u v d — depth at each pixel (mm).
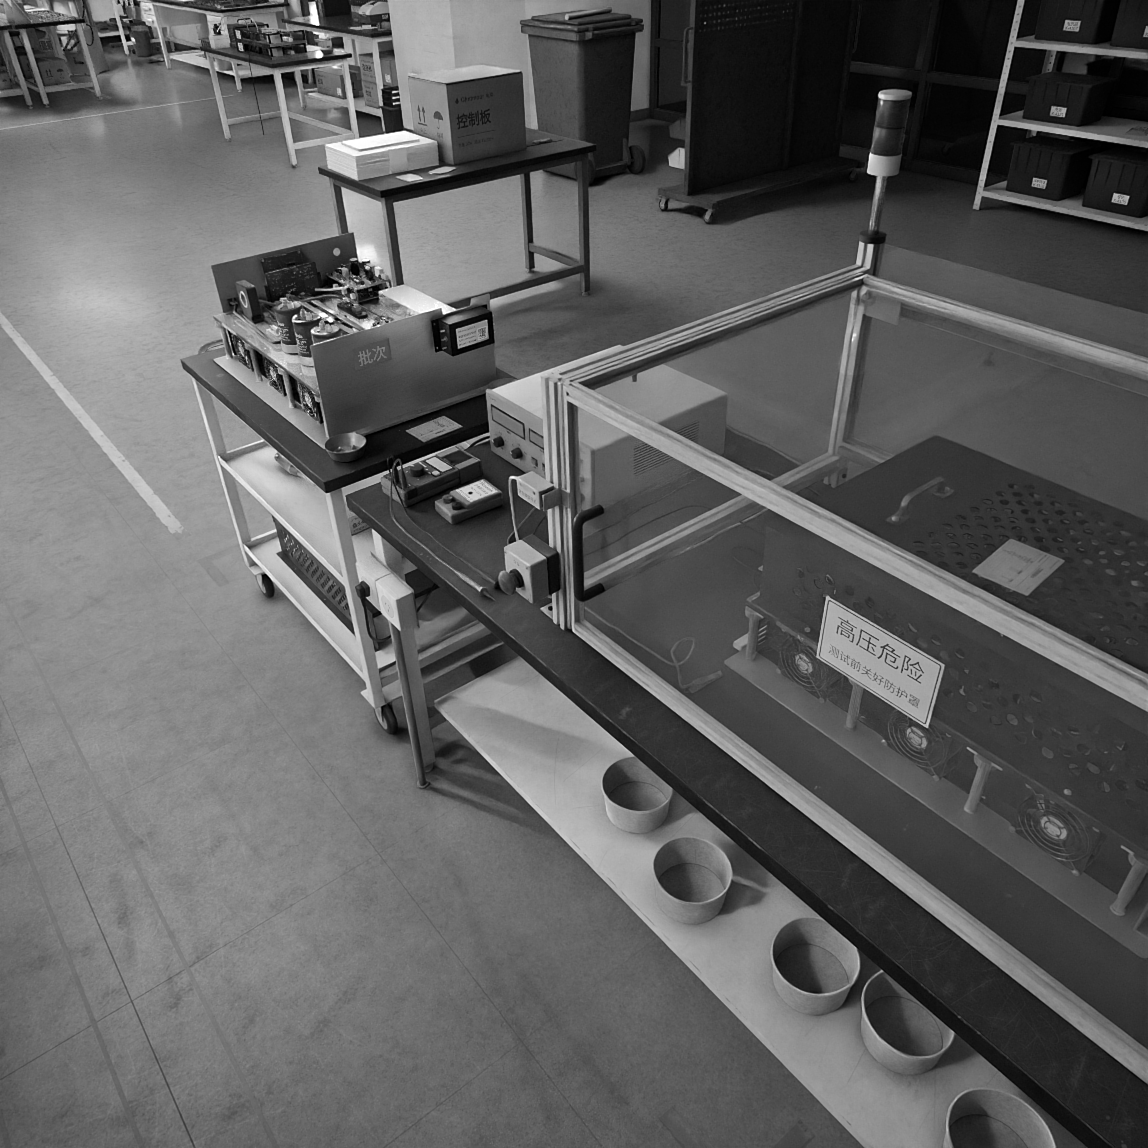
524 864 2138
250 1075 1775
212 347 2613
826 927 1672
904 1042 1558
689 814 1962
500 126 4428
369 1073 1771
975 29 8060
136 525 3344
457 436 2126
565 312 4868
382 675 2353
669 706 1387
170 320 4952
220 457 2648
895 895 1130
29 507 3467
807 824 1218
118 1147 1680
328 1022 1854
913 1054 1542
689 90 5694
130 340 4745
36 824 2274
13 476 3658
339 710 2558
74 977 1948
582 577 1374
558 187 6863
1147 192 5360
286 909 2062
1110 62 6909
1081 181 5816
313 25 8733
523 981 1910
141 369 4449
